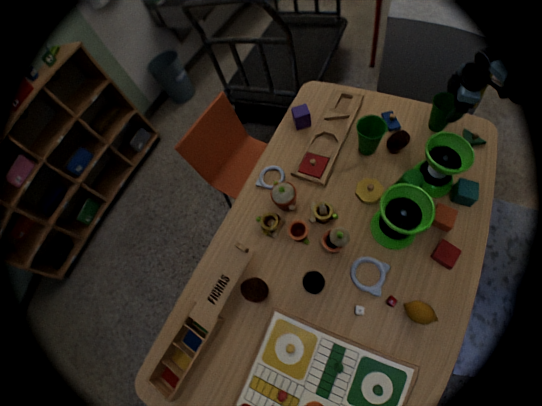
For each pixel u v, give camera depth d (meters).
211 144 1.086
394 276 0.568
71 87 1.502
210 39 1.276
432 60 0.847
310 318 0.572
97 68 1.376
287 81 1.564
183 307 0.655
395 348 0.501
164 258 1.540
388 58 0.928
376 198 0.649
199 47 2.419
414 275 0.557
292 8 2.538
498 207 0.608
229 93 1.639
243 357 0.567
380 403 0.450
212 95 2.142
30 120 1.333
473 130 0.677
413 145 0.704
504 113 1.409
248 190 0.771
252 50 1.819
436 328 0.496
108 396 1.222
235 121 1.154
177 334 0.584
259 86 1.605
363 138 0.649
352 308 0.560
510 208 0.596
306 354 0.529
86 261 1.681
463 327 0.480
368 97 0.823
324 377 0.500
